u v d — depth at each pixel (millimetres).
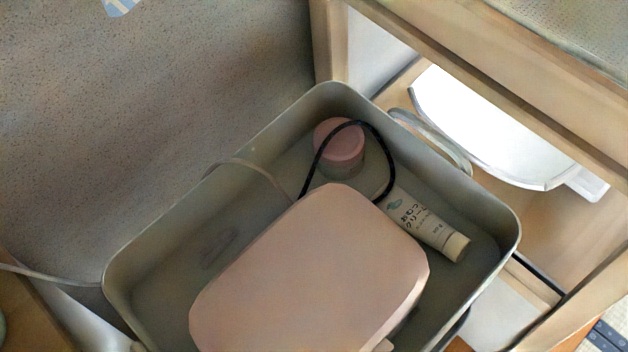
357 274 583
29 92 559
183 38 669
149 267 707
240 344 557
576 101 538
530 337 943
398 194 732
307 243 602
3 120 557
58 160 644
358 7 685
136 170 758
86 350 613
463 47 607
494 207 656
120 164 727
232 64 768
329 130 732
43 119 592
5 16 493
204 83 749
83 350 600
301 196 694
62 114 607
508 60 569
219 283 589
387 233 604
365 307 567
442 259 696
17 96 552
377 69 1031
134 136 713
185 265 711
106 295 614
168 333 672
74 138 641
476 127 917
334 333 556
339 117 739
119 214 791
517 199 942
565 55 526
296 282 583
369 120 748
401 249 595
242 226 732
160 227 668
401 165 760
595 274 685
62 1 524
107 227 789
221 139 862
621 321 1317
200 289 695
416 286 577
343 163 714
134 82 655
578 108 542
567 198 938
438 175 706
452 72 631
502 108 608
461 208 718
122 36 601
